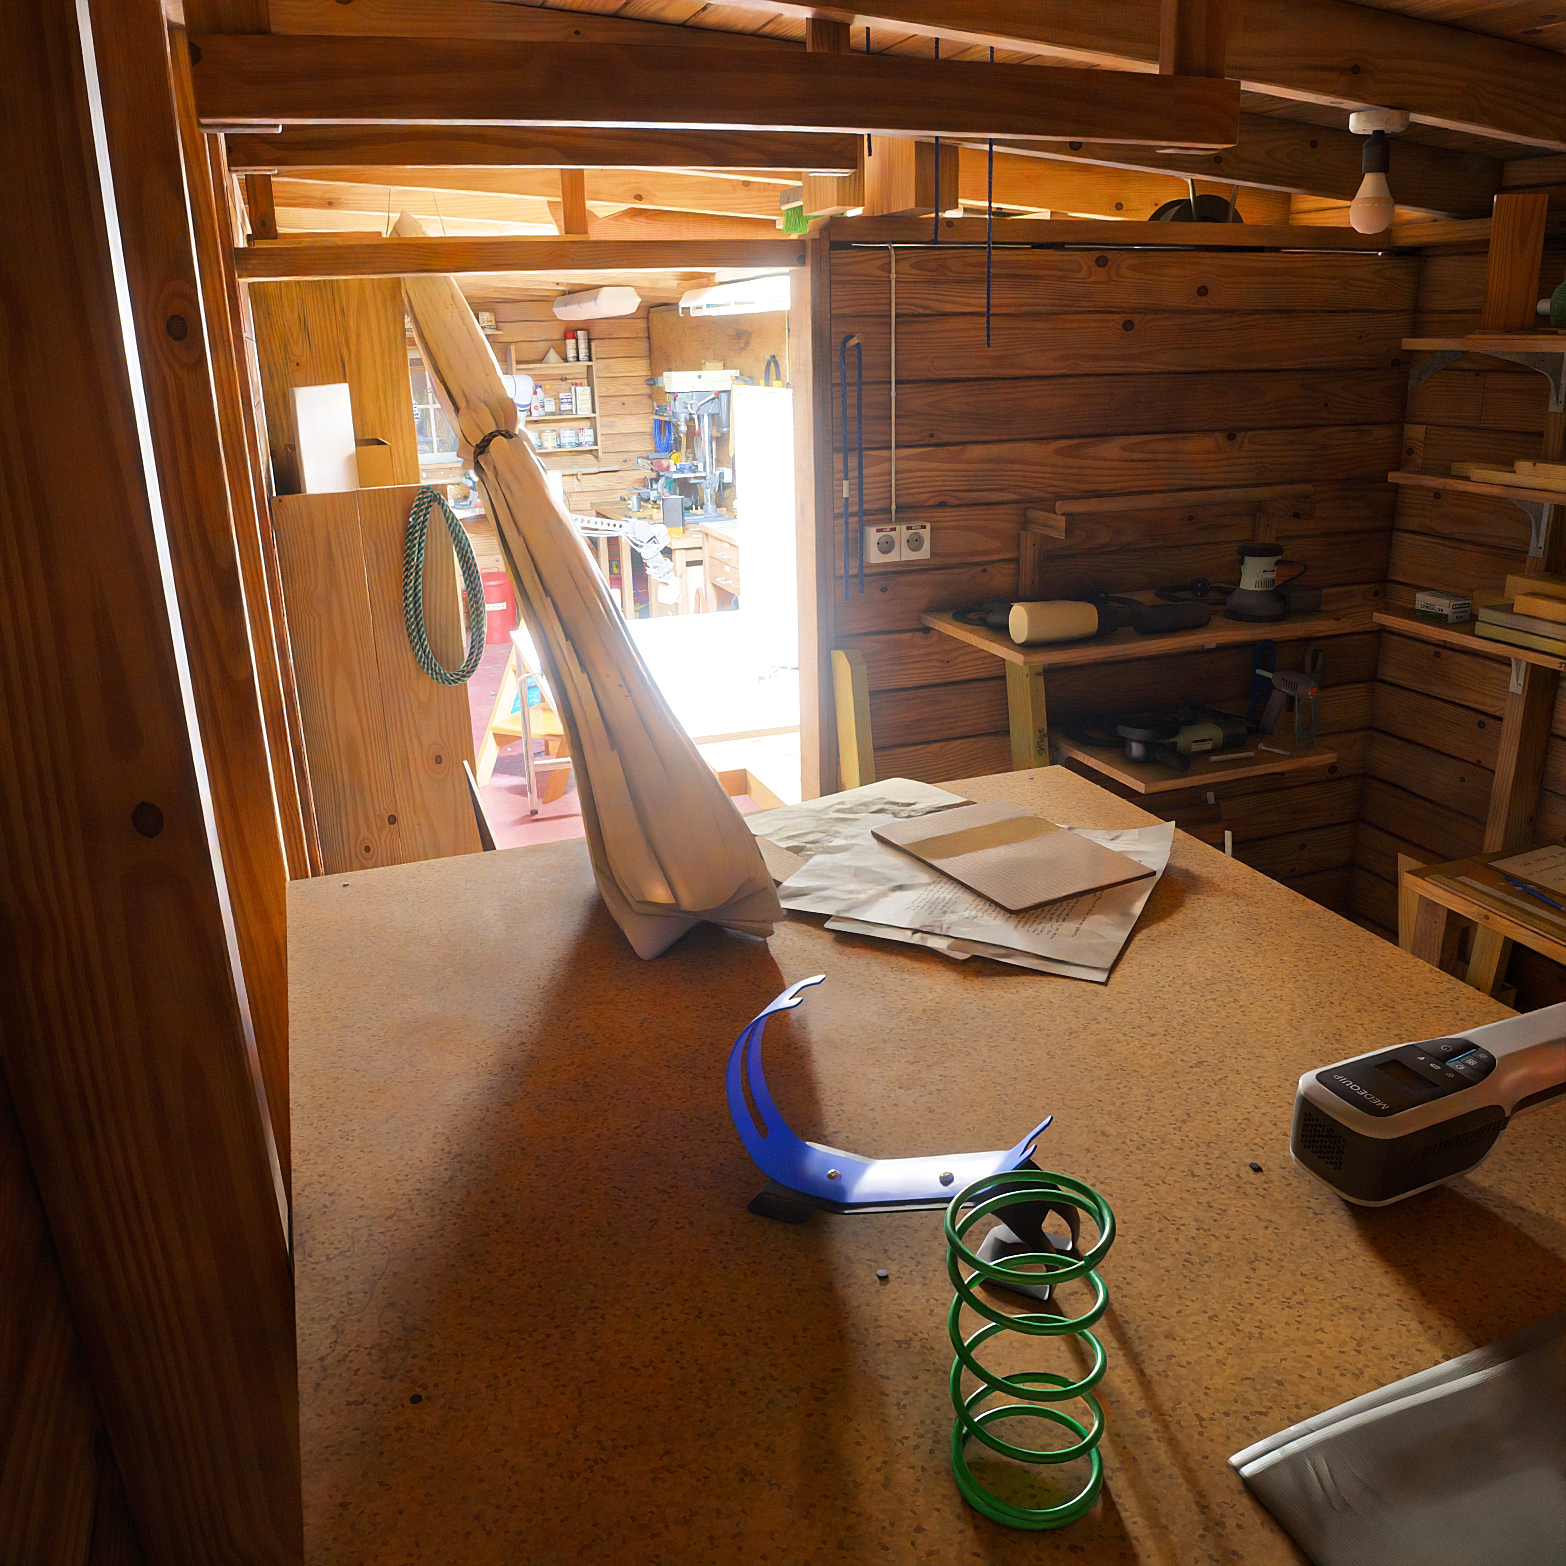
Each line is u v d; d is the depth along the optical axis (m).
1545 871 2.480
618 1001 0.895
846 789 2.669
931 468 2.609
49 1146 0.586
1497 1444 0.502
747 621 5.181
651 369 8.716
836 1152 0.693
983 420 2.617
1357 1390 0.543
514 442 1.779
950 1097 0.771
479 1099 0.782
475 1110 0.770
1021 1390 0.462
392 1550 0.481
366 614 2.429
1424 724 3.066
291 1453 0.680
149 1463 0.652
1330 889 3.353
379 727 2.500
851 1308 0.604
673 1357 0.577
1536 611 2.336
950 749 2.821
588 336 8.535
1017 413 2.638
